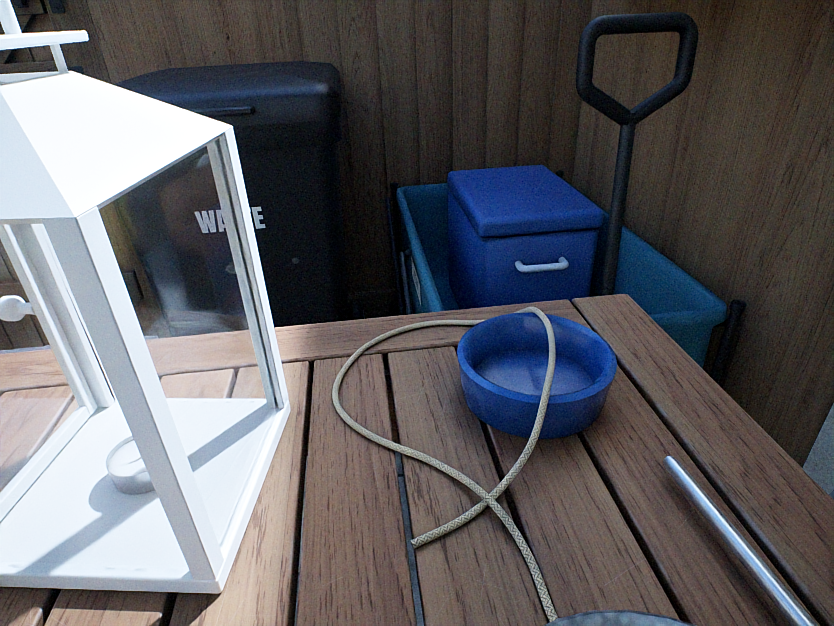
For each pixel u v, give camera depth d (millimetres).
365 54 1418
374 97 1477
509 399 334
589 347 391
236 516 289
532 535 286
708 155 1028
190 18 1323
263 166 986
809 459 841
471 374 354
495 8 1396
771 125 857
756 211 911
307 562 277
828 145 758
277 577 270
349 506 308
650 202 1238
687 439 343
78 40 219
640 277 1110
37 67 1331
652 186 1223
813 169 786
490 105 1519
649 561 278
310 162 993
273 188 1012
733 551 261
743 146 931
